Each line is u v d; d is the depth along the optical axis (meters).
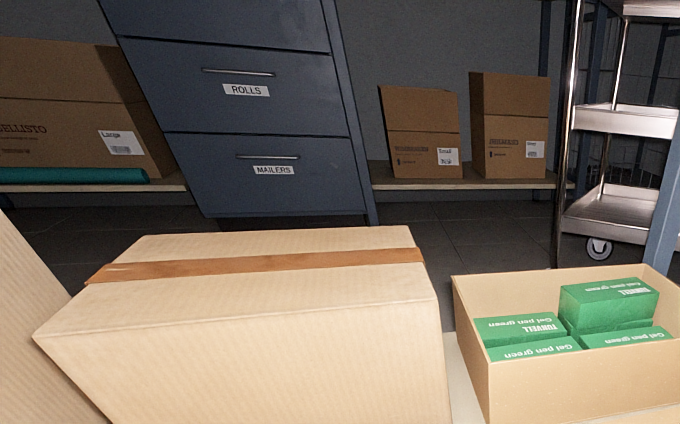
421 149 1.681
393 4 1.712
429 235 1.802
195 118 1.293
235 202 1.470
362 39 1.750
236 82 1.271
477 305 0.648
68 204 1.780
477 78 1.664
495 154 1.784
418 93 1.557
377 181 1.649
